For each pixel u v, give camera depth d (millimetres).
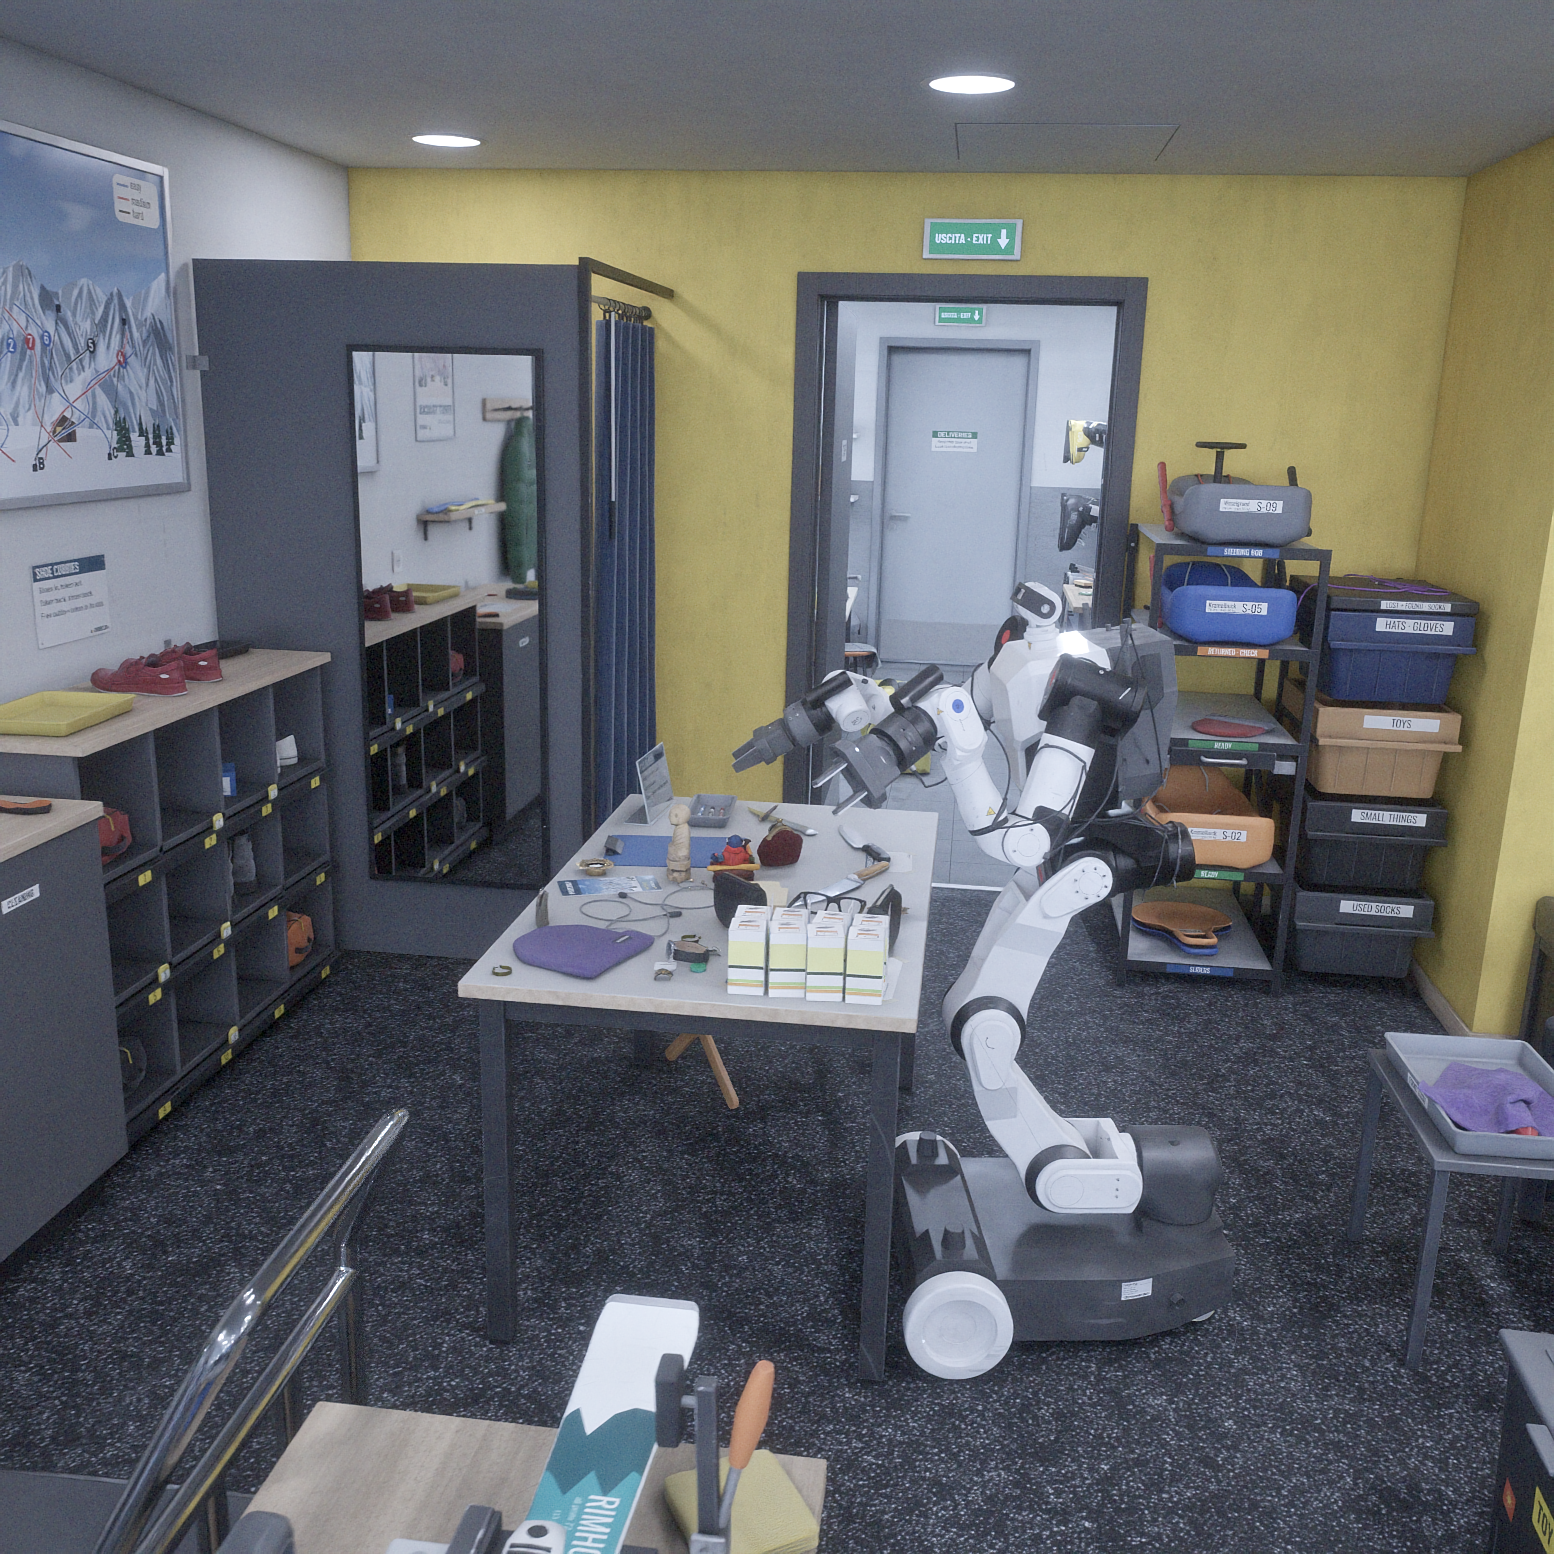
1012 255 4795
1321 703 4759
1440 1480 2470
